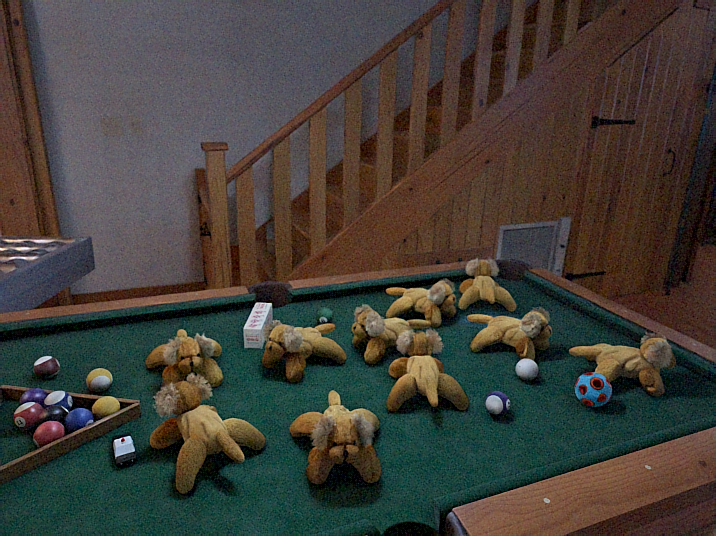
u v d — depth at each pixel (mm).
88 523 872
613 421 1184
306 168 3747
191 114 3345
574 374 1376
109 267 3457
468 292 1750
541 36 2996
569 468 970
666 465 980
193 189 3499
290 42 3431
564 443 1105
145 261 3532
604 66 3224
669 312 3693
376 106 3795
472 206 3205
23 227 3071
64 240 2460
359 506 924
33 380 1277
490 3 2814
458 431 1134
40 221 3101
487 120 3034
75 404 1173
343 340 1523
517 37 2940
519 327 1443
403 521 895
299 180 3756
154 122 3280
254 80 3423
